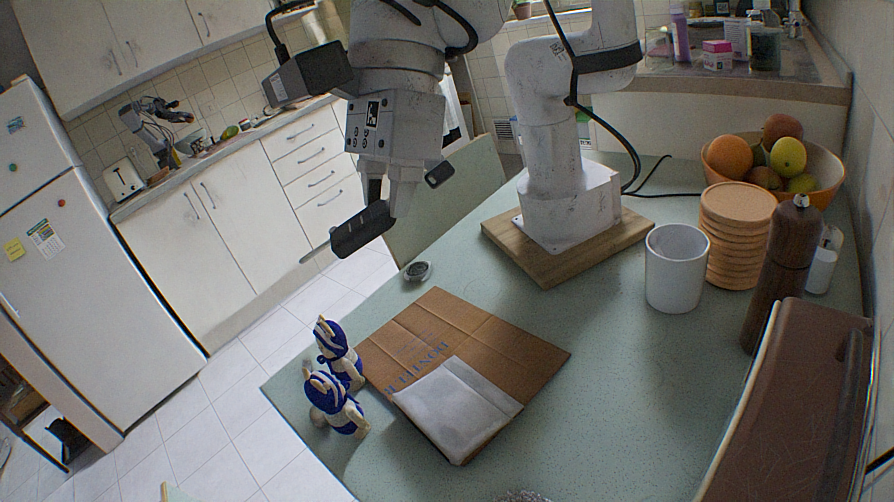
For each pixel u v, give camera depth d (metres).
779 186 0.437
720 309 0.386
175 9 1.511
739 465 0.148
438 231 0.860
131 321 1.445
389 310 0.572
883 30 0.273
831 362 0.163
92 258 1.287
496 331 0.471
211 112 2.057
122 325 1.416
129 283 1.421
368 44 0.256
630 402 0.339
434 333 0.499
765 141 0.482
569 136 0.493
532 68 0.443
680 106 0.708
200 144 1.708
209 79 2.004
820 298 0.335
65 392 1.234
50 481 1.266
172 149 1.806
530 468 0.317
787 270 0.258
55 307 1.187
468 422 0.356
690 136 0.728
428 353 0.472
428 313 0.535
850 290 0.322
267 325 1.960
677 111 0.719
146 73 1.548
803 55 0.637
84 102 1.326
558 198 0.517
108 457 1.365
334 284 2.113
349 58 0.272
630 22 0.361
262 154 1.817
